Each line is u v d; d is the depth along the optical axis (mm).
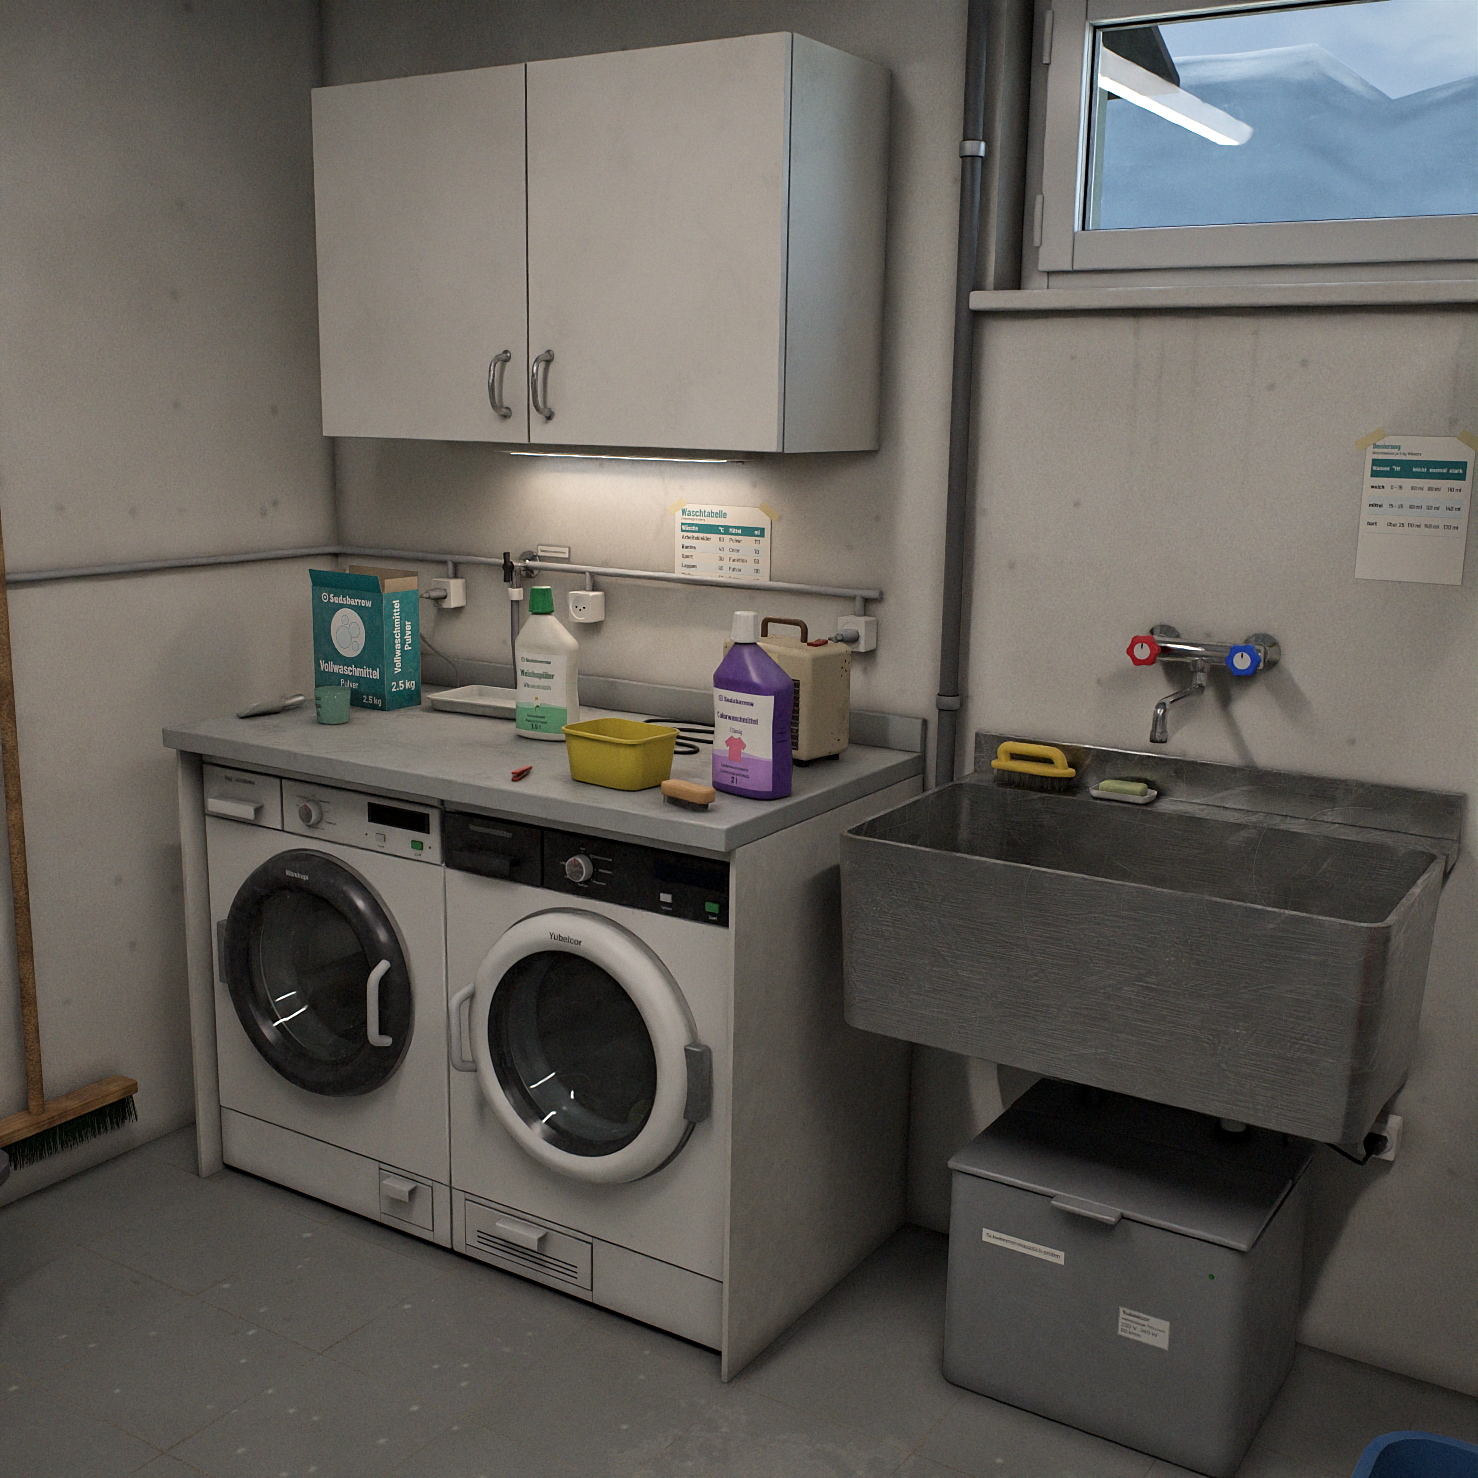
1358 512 2425
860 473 2857
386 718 3091
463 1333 2669
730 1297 2521
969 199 2623
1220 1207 2351
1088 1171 2455
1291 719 2527
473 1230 2860
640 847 2522
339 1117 3002
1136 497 2601
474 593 3380
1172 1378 2344
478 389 2850
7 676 2865
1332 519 2446
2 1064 3023
